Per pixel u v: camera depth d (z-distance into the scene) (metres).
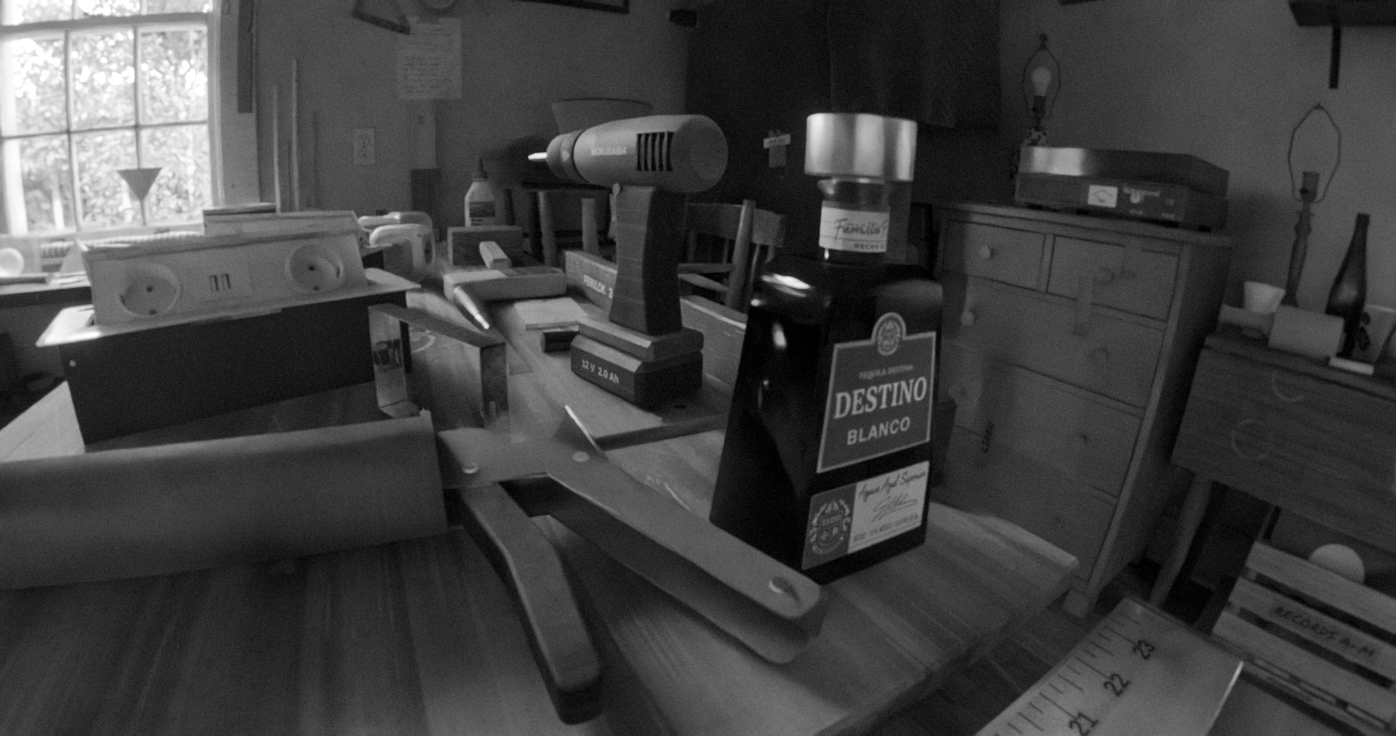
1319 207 0.940
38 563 0.139
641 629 0.191
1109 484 1.079
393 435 0.214
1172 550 0.976
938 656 0.175
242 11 1.264
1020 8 1.575
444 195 1.731
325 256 0.418
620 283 0.402
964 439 1.435
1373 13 0.710
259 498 0.181
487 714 0.149
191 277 0.337
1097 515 1.103
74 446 0.260
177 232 1.340
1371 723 0.581
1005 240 1.281
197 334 0.310
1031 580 0.211
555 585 0.168
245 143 1.390
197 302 0.335
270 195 1.476
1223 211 1.043
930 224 1.581
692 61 1.886
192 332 0.307
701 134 0.335
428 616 0.187
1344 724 0.688
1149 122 1.291
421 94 1.615
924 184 2.039
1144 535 1.233
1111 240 1.047
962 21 1.374
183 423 0.310
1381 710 0.566
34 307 1.179
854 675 0.170
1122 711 0.130
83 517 0.149
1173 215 0.938
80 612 0.149
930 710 0.946
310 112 1.475
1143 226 0.968
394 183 1.648
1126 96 1.336
